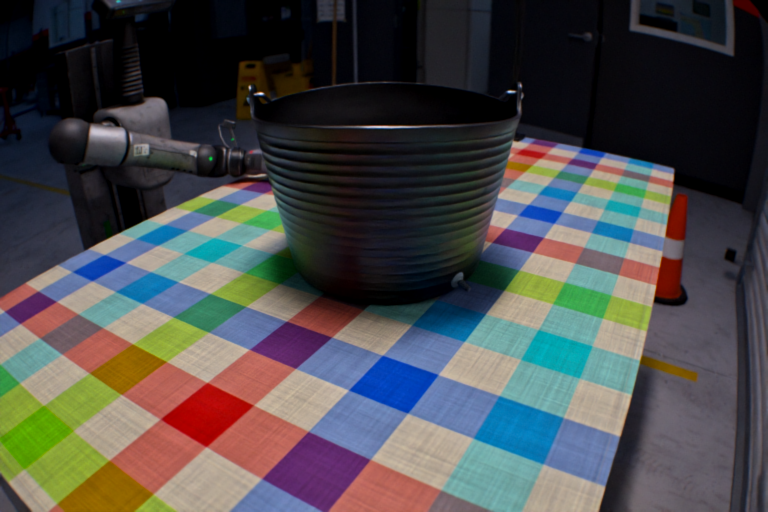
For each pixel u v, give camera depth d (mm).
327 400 505
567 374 532
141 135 896
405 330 603
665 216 917
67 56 1033
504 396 506
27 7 14135
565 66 3325
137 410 489
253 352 569
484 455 443
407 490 413
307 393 513
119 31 1028
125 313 640
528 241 806
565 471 424
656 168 1197
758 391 1410
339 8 4231
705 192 3397
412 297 638
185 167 989
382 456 444
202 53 5831
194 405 497
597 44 3095
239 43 6267
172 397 506
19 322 625
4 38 13952
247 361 556
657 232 850
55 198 3431
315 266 639
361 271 610
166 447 449
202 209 940
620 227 862
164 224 886
